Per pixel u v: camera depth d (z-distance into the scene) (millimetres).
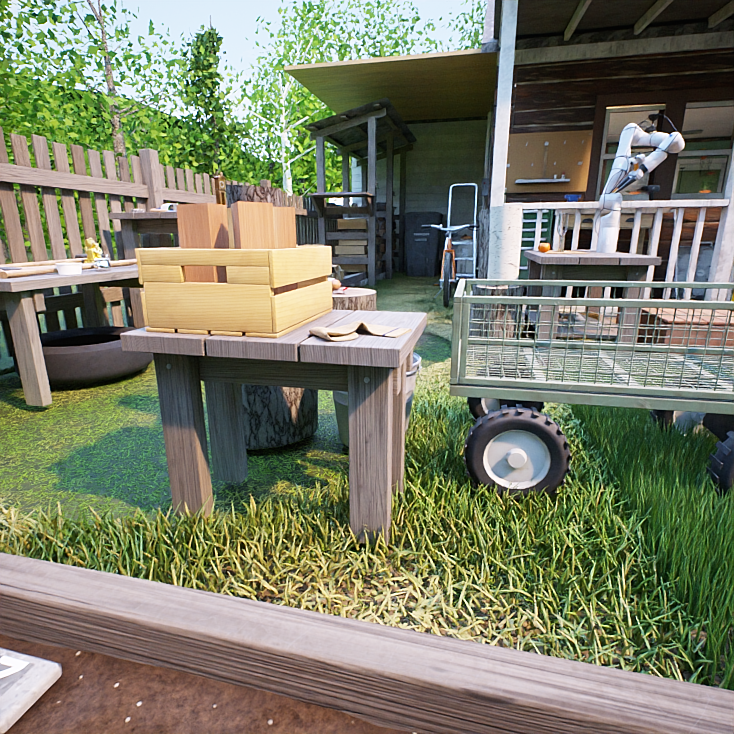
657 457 1269
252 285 905
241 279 907
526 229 4811
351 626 292
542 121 4980
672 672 762
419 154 8067
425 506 1063
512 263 2407
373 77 5703
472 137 7807
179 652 296
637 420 1533
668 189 4853
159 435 1676
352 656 271
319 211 6049
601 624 782
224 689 288
